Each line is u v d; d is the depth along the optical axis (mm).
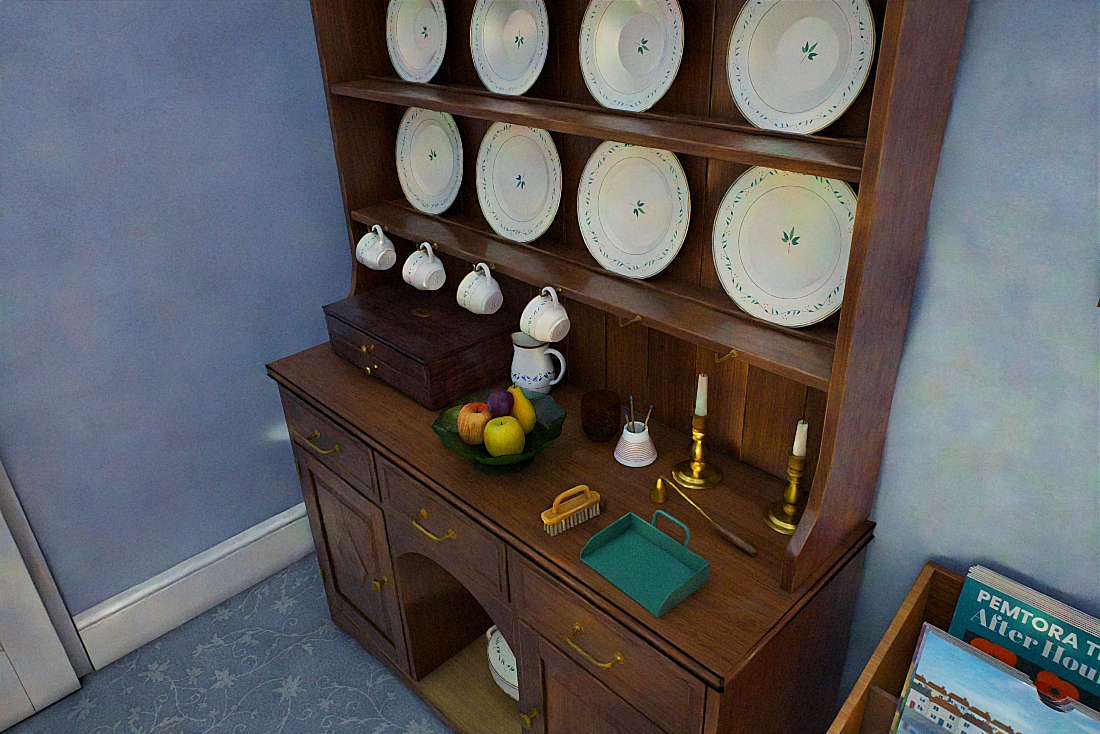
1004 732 1031
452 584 1931
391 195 1955
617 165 1420
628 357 1597
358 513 1838
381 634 2023
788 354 1146
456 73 1677
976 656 1043
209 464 2229
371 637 2076
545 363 1665
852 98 1028
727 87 1216
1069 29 911
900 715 1140
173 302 2015
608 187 1450
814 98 1082
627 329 1570
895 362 1166
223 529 2327
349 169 1851
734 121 1215
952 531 1248
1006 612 1143
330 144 2184
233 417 2236
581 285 1413
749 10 1106
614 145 1404
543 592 1322
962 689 1060
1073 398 1049
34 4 1623
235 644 2227
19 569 1892
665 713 1181
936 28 906
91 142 1773
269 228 2135
